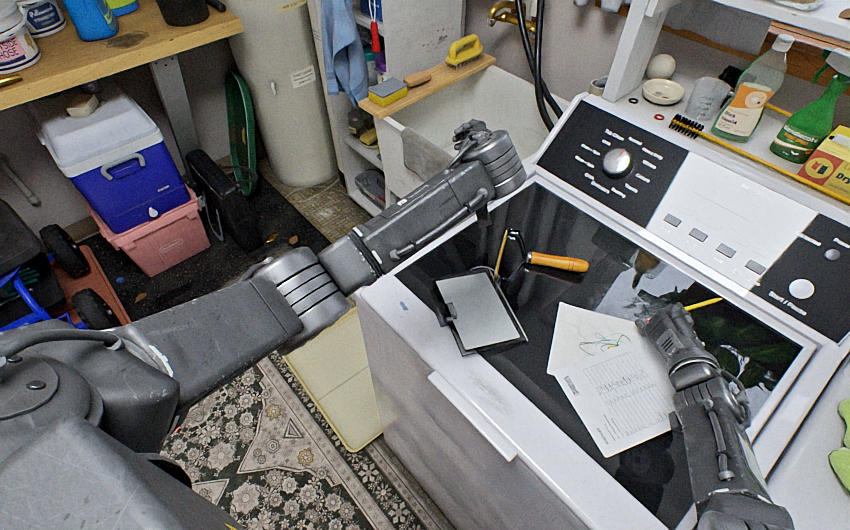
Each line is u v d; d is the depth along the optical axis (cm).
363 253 51.2
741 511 38.6
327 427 165.1
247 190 246.4
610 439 67.6
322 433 163.9
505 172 54.7
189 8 159.8
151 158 175.6
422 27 150.1
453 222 54.0
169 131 224.8
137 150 170.0
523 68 170.5
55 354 25.0
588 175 100.9
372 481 153.3
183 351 30.7
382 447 161.0
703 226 88.4
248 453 159.7
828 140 96.6
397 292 85.1
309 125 224.8
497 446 67.2
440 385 73.4
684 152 91.7
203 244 218.6
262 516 147.1
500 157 54.0
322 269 49.4
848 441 67.7
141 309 199.3
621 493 62.8
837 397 75.2
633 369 74.6
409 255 53.1
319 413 168.4
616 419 69.5
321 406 169.2
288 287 45.7
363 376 177.4
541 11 134.3
